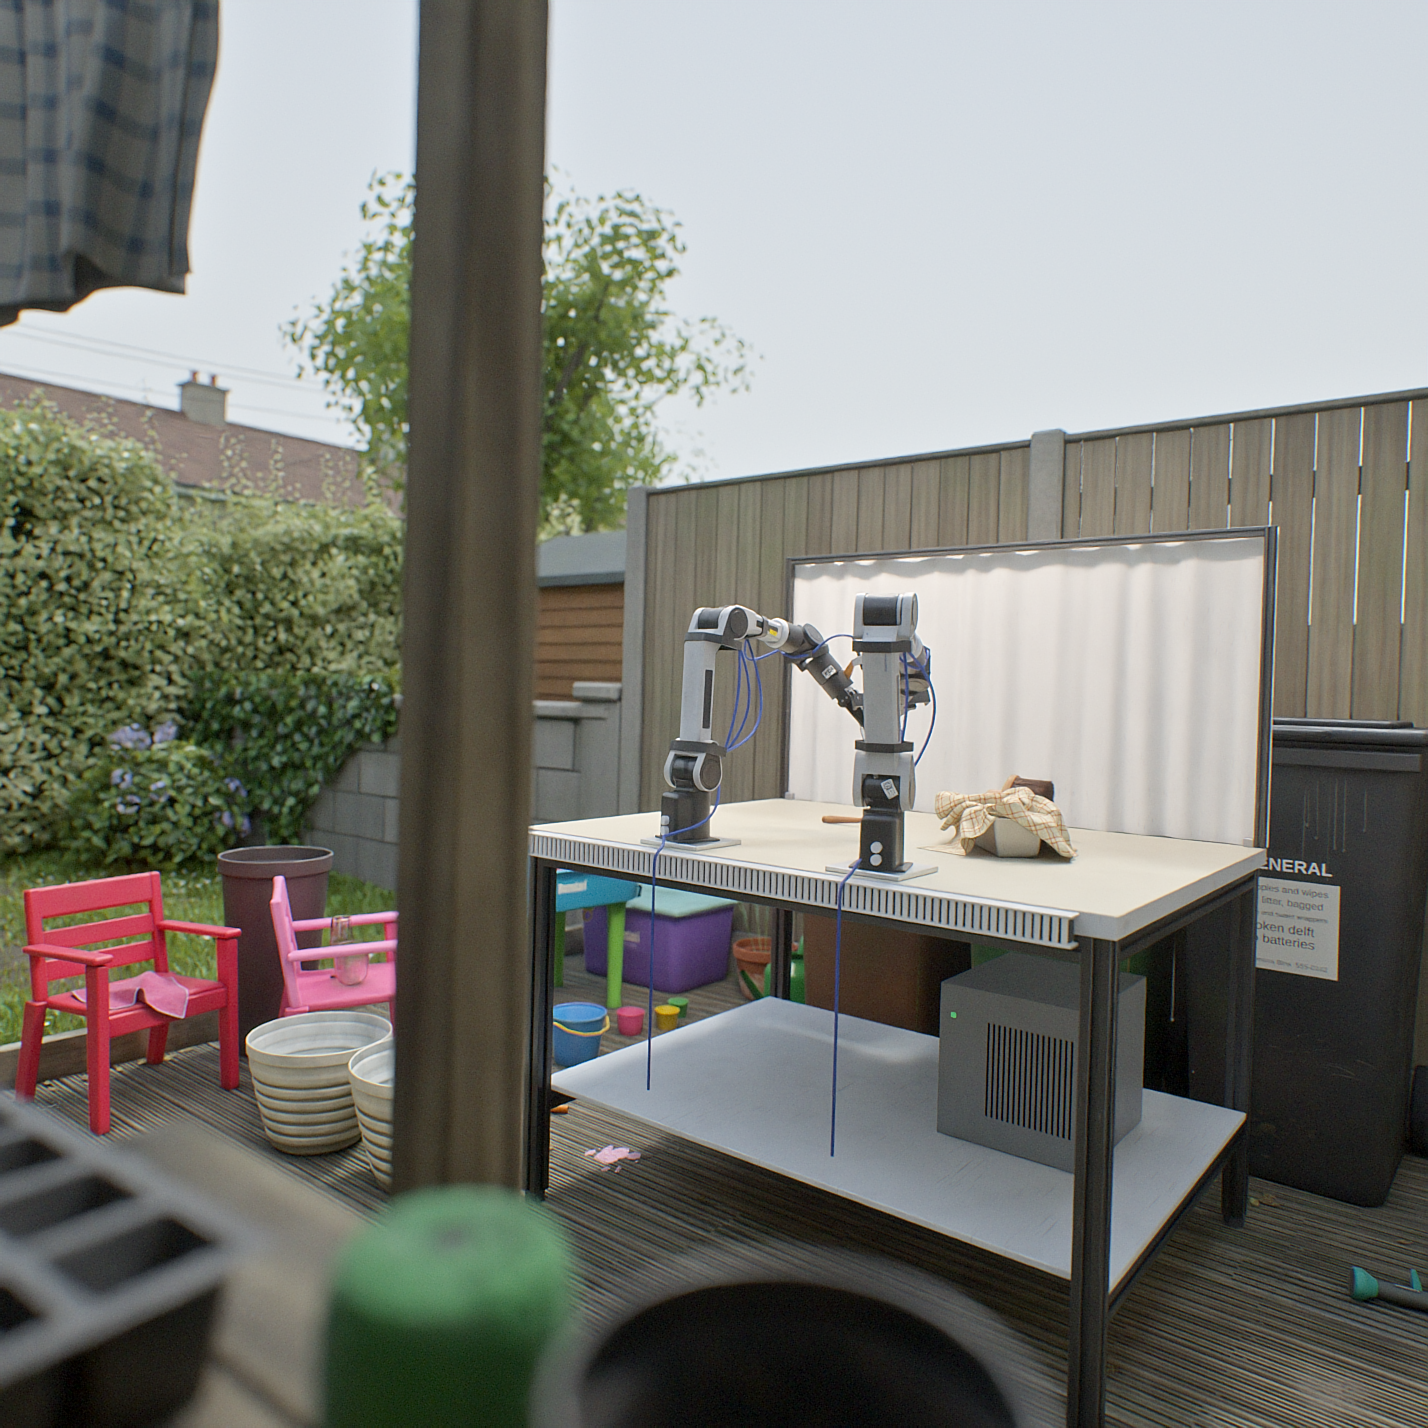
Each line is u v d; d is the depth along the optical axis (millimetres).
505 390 744
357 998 2617
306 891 2932
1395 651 2652
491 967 750
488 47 724
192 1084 2722
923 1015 2883
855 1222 2101
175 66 906
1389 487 2662
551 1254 315
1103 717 2344
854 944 2983
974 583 2537
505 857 757
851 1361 271
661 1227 2060
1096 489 3121
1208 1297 1874
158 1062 2847
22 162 1023
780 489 3833
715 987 3727
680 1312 272
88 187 918
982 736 2533
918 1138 1944
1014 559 2479
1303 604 2781
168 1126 562
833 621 2785
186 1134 553
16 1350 295
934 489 3450
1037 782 2168
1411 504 2634
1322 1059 2257
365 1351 287
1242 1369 1678
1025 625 2468
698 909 3651
